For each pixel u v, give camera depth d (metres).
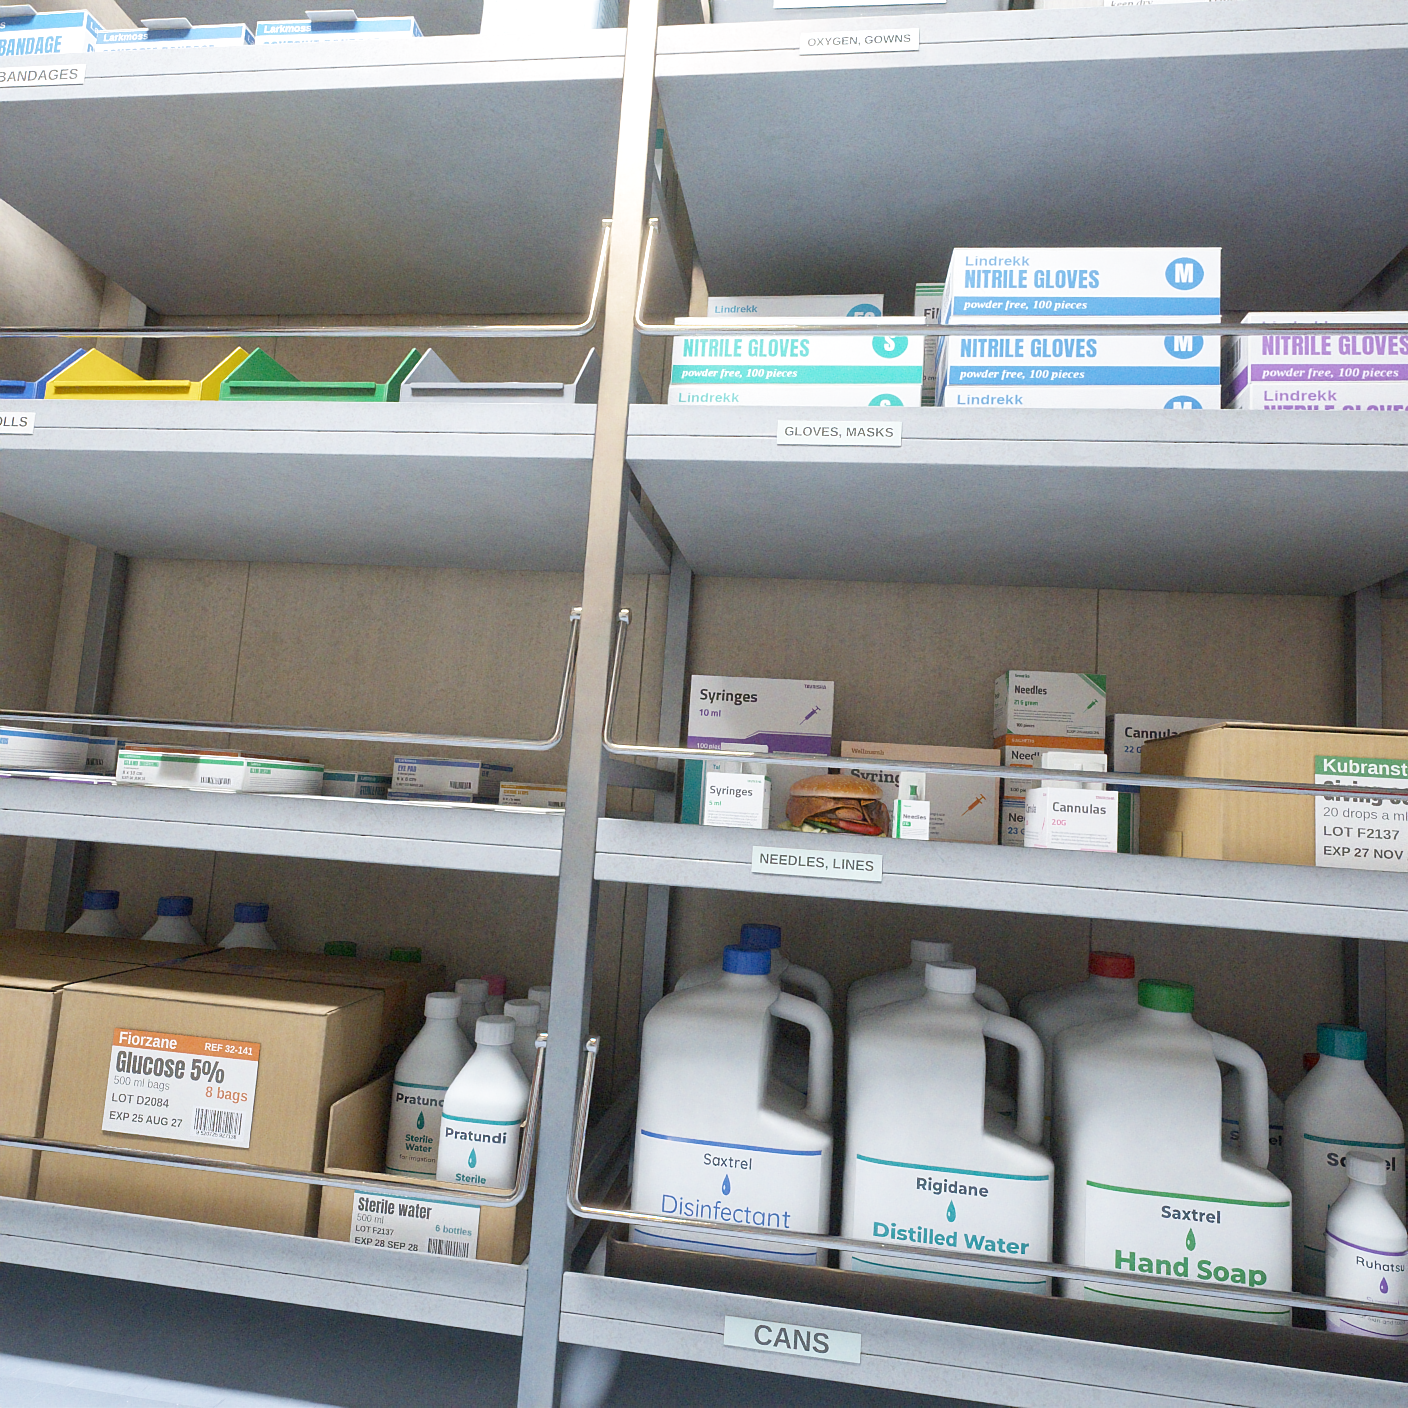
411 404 0.900
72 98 0.989
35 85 0.995
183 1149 0.879
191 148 1.054
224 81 0.967
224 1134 0.873
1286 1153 0.924
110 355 1.466
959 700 1.245
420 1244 0.845
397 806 0.857
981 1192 0.817
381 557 1.308
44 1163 0.895
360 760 1.340
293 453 0.910
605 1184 1.072
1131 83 0.877
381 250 1.233
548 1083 0.810
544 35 0.927
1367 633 1.155
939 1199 0.820
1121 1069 0.816
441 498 1.019
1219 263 0.864
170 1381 0.854
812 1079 0.897
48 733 1.069
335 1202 0.860
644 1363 0.926
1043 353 0.871
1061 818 0.837
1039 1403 0.736
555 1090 0.808
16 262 1.325
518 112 0.966
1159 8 0.851
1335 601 1.200
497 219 1.150
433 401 0.933
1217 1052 0.855
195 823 0.881
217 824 0.877
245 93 0.964
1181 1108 0.805
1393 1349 0.740
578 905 0.824
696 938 1.253
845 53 0.885
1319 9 0.833
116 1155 0.827
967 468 0.833
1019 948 1.200
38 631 1.391
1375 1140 0.885
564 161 1.036
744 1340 0.768
